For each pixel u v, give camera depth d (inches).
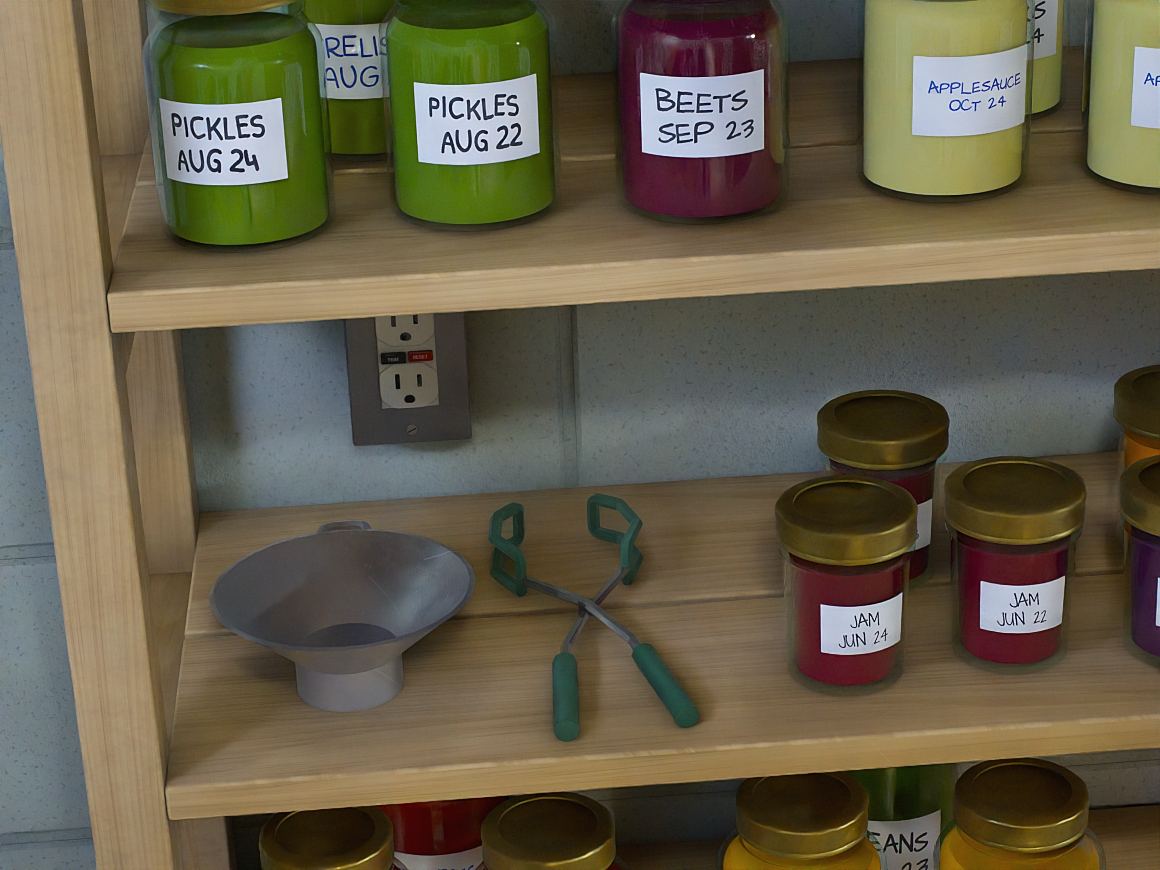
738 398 61.41
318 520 60.51
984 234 46.83
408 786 50.16
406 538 54.31
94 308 45.68
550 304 46.37
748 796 55.15
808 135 52.74
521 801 55.28
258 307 45.93
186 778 50.00
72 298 45.57
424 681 53.21
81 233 45.10
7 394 59.87
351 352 58.23
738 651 53.92
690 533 59.16
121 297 45.64
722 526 59.44
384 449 61.21
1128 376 56.95
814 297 60.53
